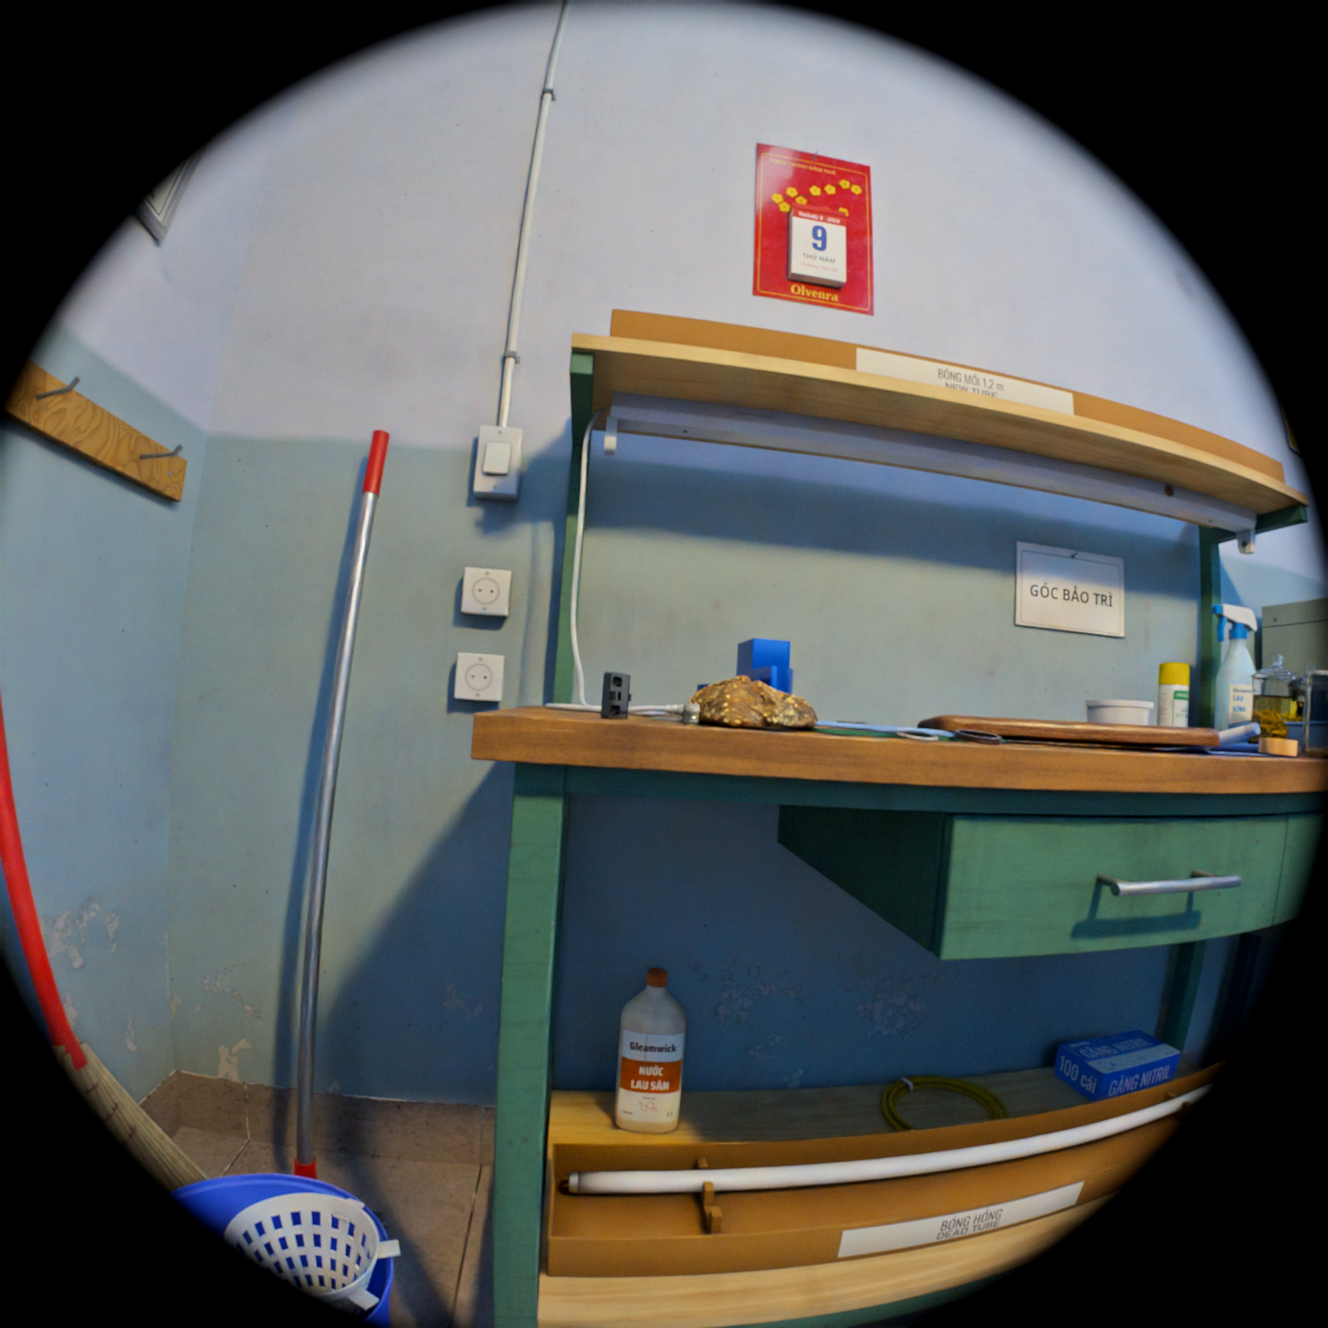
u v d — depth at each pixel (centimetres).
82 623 72.4
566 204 103.2
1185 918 53.1
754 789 49.2
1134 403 113.9
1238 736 66.7
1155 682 112.4
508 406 99.8
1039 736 58.8
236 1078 93.6
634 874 101.3
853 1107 94.3
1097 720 93.5
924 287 109.6
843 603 106.1
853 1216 69.4
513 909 46.6
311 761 96.7
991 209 112.0
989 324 110.8
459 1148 96.9
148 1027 86.2
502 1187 45.8
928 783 47.5
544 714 51.7
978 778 48.0
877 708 106.2
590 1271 59.1
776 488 105.5
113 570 77.6
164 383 82.7
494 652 100.0
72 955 70.1
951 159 111.6
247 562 96.4
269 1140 93.5
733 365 75.9
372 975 96.7
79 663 72.4
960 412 81.4
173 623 92.7
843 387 78.6
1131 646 112.0
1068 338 112.7
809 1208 71.1
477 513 100.3
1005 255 111.9
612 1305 55.3
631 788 48.2
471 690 96.0
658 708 74.6
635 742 45.3
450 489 100.0
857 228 108.2
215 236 86.7
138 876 86.0
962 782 47.8
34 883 63.9
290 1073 94.7
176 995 93.1
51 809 67.8
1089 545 111.5
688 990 101.7
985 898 50.9
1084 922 51.8
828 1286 58.1
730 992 102.4
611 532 102.4
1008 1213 64.1
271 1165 88.1
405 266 100.1
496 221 101.9
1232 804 54.1
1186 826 53.3
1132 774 49.5
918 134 111.1
